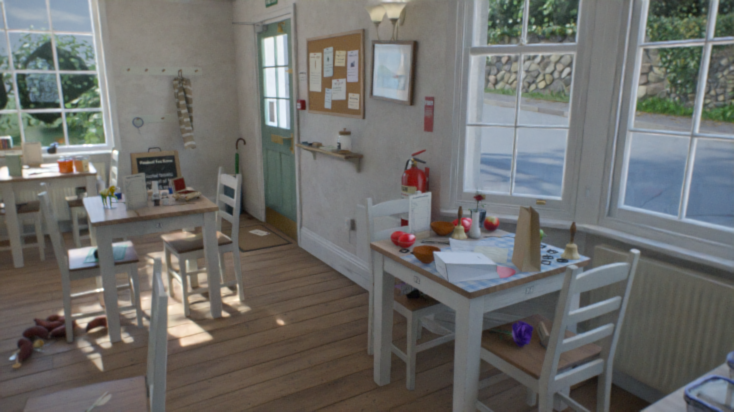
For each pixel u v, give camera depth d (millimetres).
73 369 2700
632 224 2415
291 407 2387
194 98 5615
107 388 1758
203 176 5840
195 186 5815
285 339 3025
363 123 3543
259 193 5551
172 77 5453
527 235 2008
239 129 5948
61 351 2882
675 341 2187
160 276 1680
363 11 3370
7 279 3935
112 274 2892
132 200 3027
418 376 2643
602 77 2433
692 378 2144
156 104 5424
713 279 2068
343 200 3937
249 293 3683
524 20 2608
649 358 2301
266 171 5343
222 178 3607
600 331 1888
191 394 2485
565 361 1936
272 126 5059
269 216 5429
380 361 2507
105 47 5054
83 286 3805
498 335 2135
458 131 2793
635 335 2342
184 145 5395
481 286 1892
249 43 5307
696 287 2085
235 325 3197
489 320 2937
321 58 3938
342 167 3886
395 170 3274
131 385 1776
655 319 2255
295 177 4698
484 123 2759
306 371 2687
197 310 3407
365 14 3353
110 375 2645
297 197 4659
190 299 3579
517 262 2087
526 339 2053
